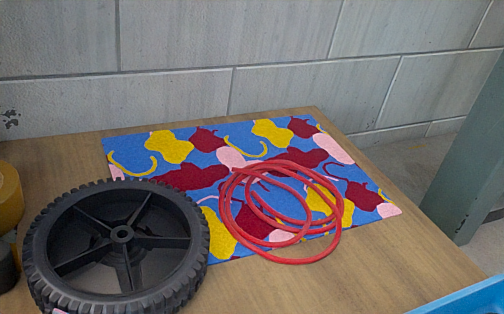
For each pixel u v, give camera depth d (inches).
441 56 40.51
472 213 30.17
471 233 32.27
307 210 25.70
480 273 24.76
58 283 18.09
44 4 23.68
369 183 29.38
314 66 34.51
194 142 29.80
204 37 28.82
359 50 35.62
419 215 27.82
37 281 18.14
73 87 27.06
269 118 33.79
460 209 30.46
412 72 40.10
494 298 22.71
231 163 28.65
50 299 17.52
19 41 24.24
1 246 18.58
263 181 27.74
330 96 37.33
